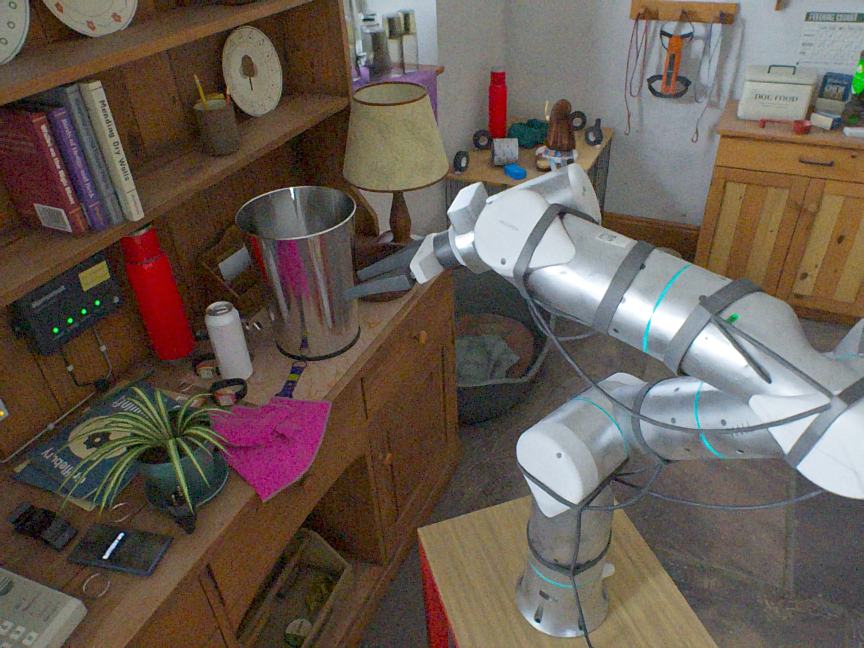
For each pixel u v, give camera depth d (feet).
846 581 6.287
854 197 8.477
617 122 10.539
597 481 2.892
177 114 4.656
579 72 10.358
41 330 3.918
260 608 5.270
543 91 10.756
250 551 4.037
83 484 3.818
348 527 6.056
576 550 3.061
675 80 9.550
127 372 4.727
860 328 2.113
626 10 9.606
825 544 6.624
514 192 2.488
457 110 9.428
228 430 4.000
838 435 1.827
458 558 3.994
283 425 4.135
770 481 7.289
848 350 2.029
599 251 2.301
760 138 8.479
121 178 3.611
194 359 4.670
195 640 3.715
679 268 2.184
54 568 3.429
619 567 3.905
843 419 1.800
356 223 6.258
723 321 1.998
